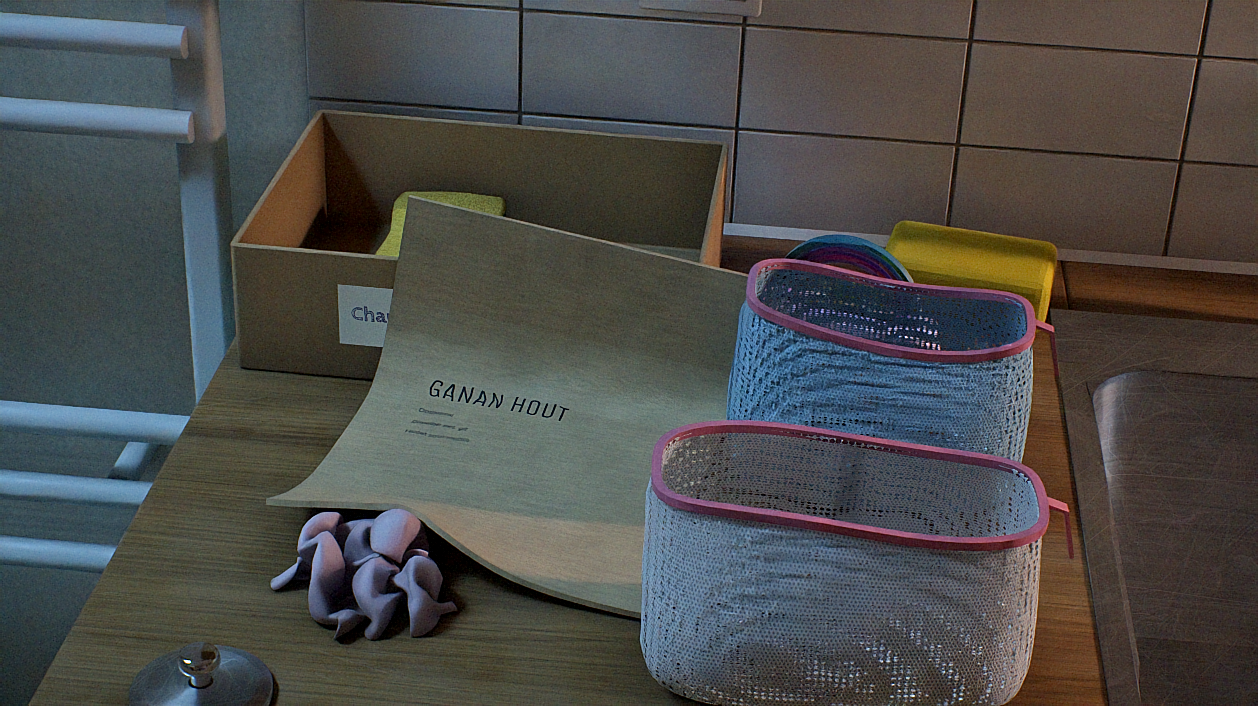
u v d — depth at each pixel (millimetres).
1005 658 1027
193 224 1427
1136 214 1425
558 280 1210
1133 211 1424
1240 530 1348
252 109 1463
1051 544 1136
